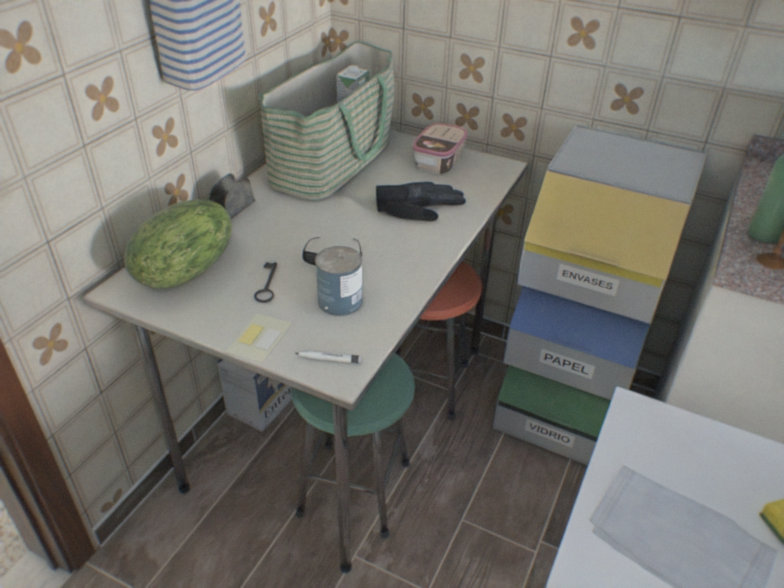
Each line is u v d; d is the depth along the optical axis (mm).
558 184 1755
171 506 2001
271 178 1892
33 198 1381
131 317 1503
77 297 1562
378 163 2053
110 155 1525
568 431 2090
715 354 1546
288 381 1375
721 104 1800
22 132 1316
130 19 1465
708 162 1896
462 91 2101
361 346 1442
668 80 1824
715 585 1046
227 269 1635
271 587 1821
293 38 2015
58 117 1377
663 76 1824
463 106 2127
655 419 1300
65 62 1355
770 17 1649
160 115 1625
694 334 1541
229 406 2229
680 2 1713
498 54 1987
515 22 1916
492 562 1890
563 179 1752
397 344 1462
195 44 1498
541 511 2017
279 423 2246
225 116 1840
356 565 1873
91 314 1617
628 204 1698
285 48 1994
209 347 1435
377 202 1875
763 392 1547
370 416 1688
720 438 1269
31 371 1509
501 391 2143
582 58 1890
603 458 1227
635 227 1688
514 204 2241
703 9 1700
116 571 1847
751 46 1699
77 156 1446
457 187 1956
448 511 2008
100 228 1562
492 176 2009
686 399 1650
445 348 2538
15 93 1280
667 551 1086
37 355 1510
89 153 1472
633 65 1842
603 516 1131
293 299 1555
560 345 1919
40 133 1352
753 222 1510
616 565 1070
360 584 1832
